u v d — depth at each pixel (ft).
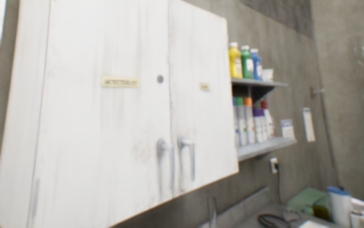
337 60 9.310
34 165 1.551
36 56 1.808
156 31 2.417
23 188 1.611
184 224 3.497
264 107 5.132
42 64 1.694
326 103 9.380
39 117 1.604
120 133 1.950
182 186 2.357
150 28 2.363
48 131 1.569
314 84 9.043
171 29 2.585
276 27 7.297
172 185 2.072
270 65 6.573
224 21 3.423
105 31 1.984
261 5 6.724
